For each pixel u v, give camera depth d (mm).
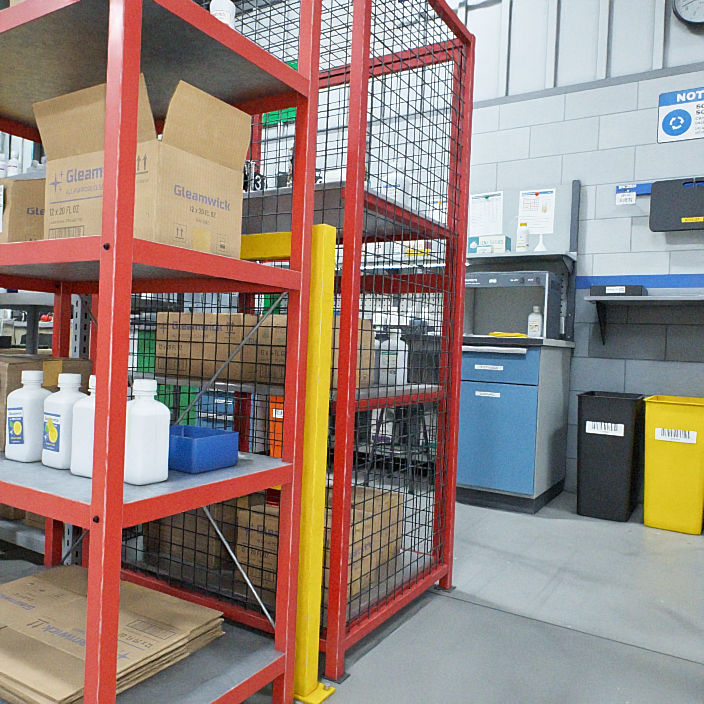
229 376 1829
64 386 1212
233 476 1199
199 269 1090
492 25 4004
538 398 3097
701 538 2852
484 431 3219
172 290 1597
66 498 992
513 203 3855
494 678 1555
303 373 1367
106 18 1116
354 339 1511
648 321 3479
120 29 936
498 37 3982
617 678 1580
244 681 1242
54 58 1288
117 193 937
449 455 2109
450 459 2107
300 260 1350
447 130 4126
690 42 3414
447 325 2038
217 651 1354
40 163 2925
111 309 939
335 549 1512
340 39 2399
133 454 1093
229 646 1379
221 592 1747
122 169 943
